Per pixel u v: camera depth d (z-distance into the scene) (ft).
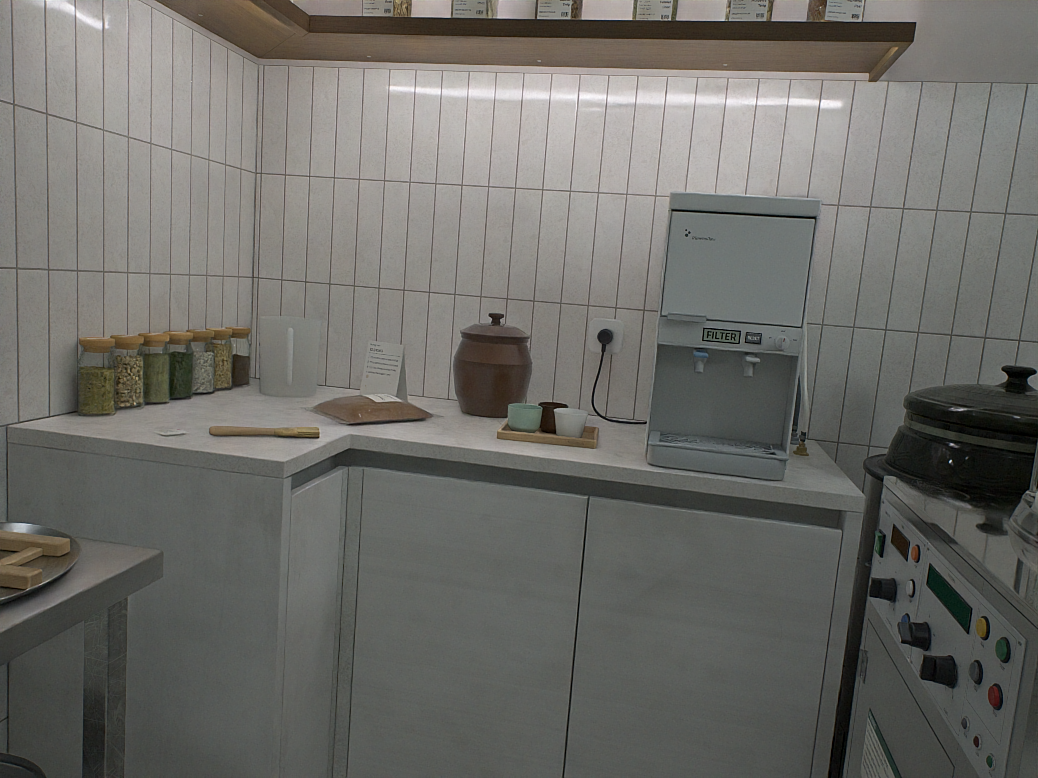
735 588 4.566
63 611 2.924
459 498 4.847
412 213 6.451
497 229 6.324
